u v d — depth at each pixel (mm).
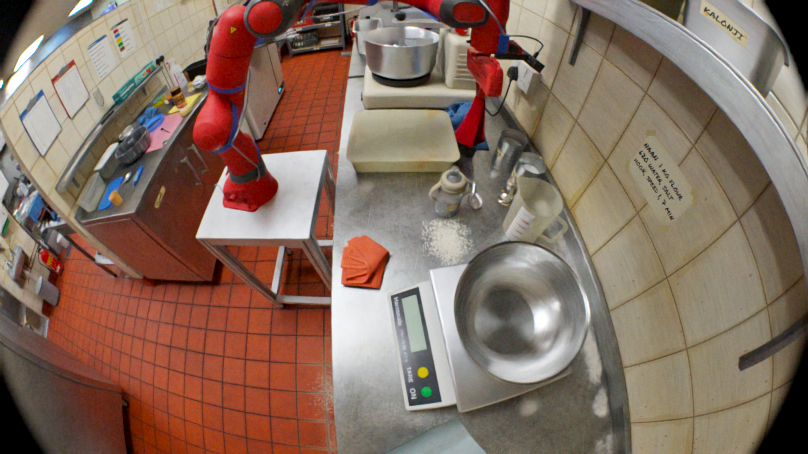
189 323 1306
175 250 1057
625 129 414
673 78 245
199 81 1278
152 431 801
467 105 891
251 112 1986
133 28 859
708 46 62
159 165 923
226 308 1393
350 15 3420
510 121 915
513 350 414
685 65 95
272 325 1359
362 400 449
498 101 986
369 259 579
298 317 1397
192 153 1220
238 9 368
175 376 1085
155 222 915
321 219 1778
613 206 485
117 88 922
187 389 1056
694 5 77
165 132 1067
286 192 851
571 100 579
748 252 132
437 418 427
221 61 428
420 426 418
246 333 1319
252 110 1999
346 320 545
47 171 443
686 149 260
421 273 610
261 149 2213
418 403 408
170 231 1028
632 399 344
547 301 441
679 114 258
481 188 758
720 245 197
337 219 693
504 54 551
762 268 97
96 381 624
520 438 387
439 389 405
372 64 852
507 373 362
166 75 1434
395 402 448
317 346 1309
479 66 588
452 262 626
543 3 552
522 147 711
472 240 660
